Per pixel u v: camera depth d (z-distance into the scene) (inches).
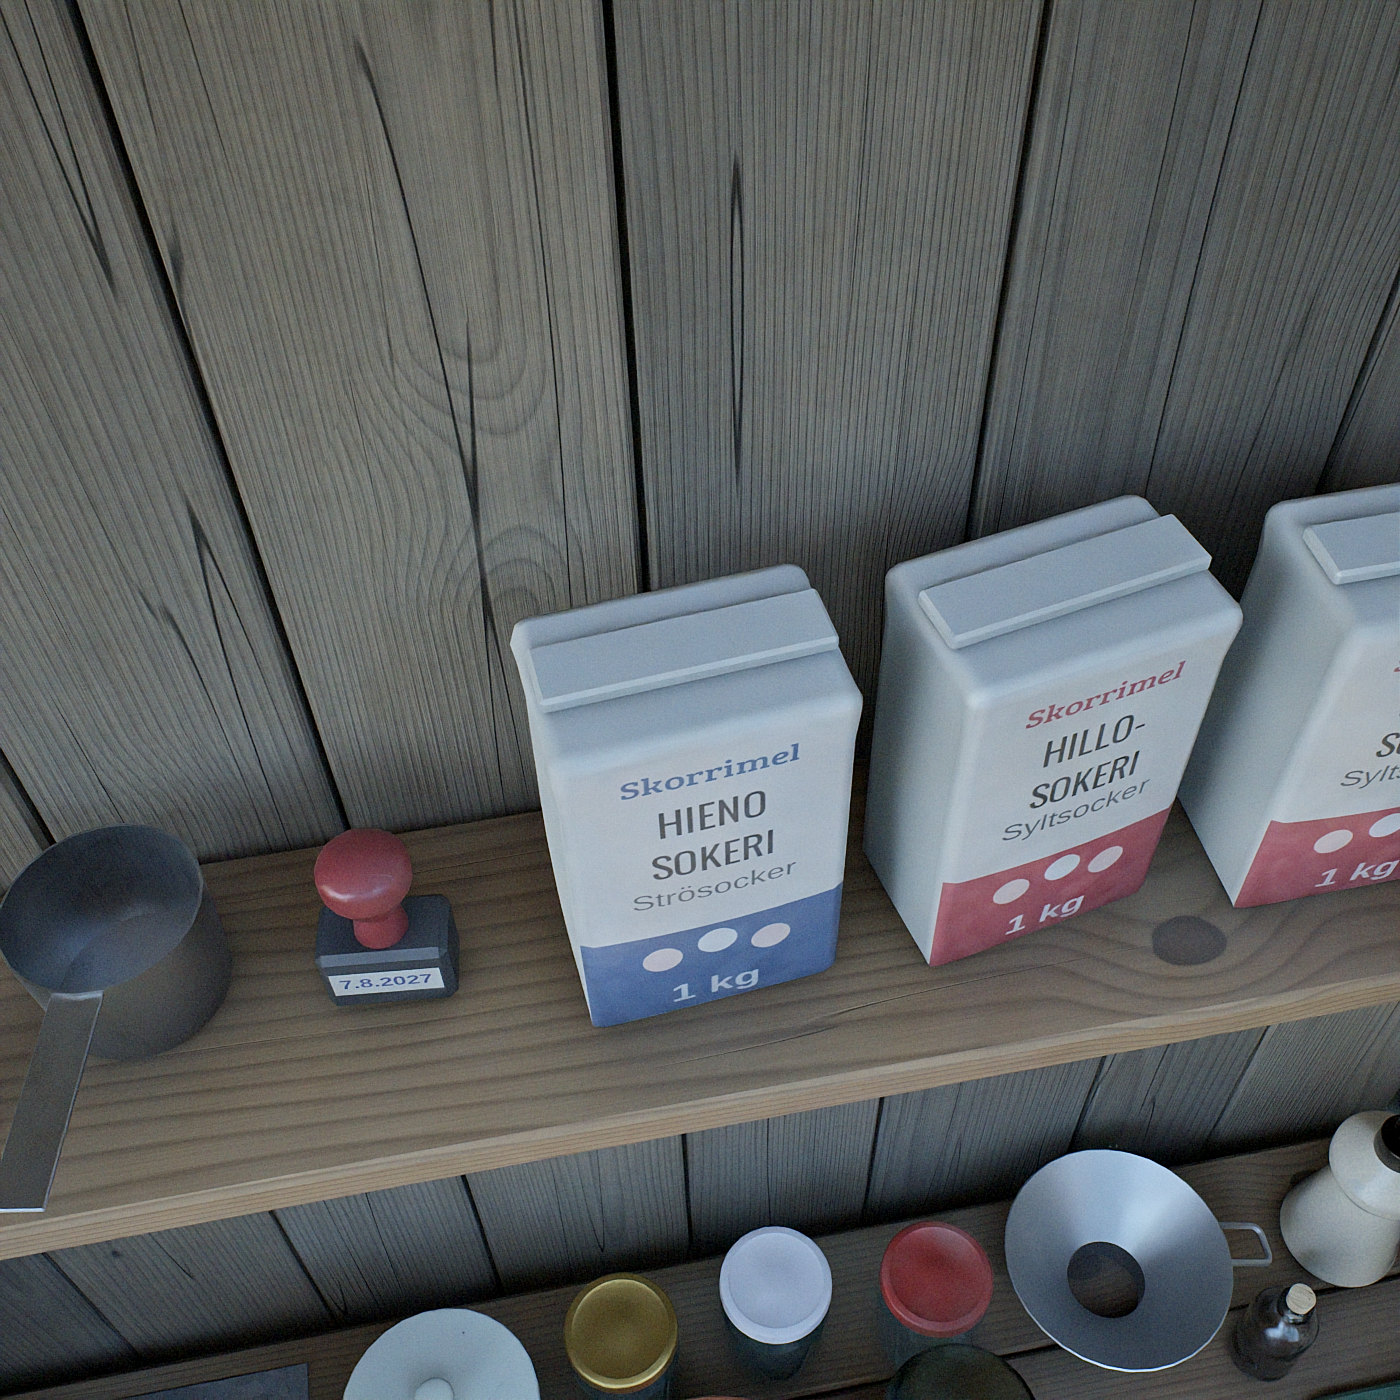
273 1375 38.30
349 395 18.92
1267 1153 41.79
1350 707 19.93
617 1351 34.93
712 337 19.29
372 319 18.18
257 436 19.12
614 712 18.08
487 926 23.80
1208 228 19.47
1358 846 22.66
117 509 19.56
